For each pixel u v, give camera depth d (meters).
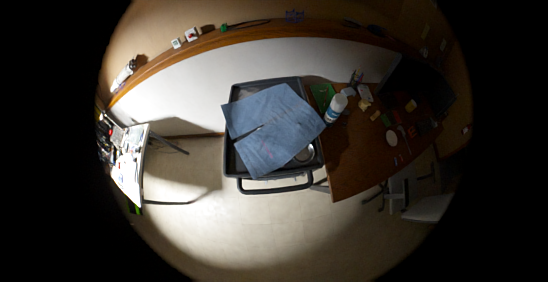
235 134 0.513
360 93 0.738
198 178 1.075
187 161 1.169
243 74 0.699
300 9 0.513
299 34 0.518
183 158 1.183
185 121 1.015
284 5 0.486
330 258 0.572
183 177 1.051
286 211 0.949
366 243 0.598
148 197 0.719
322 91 0.738
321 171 1.163
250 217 0.901
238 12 0.478
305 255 0.638
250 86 0.675
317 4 0.484
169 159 1.146
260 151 0.480
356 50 0.617
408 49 0.535
